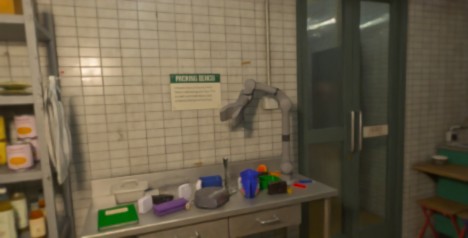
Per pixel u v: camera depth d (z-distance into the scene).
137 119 1.617
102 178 1.578
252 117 1.868
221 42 1.751
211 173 1.767
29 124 1.283
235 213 1.308
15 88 1.193
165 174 1.667
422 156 2.475
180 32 1.659
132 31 1.568
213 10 1.716
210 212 1.279
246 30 1.801
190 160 1.746
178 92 1.679
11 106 1.404
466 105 2.625
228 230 1.332
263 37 1.847
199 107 1.732
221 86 1.775
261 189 1.556
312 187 1.567
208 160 1.787
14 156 1.152
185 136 1.722
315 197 1.461
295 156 2.012
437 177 2.531
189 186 1.485
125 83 1.578
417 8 2.304
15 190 1.440
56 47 1.449
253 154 1.894
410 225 2.497
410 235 2.508
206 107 1.747
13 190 1.437
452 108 2.560
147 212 1.307
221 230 1.319
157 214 1.262
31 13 1.092
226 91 1.789
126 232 1.145
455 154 2.396
